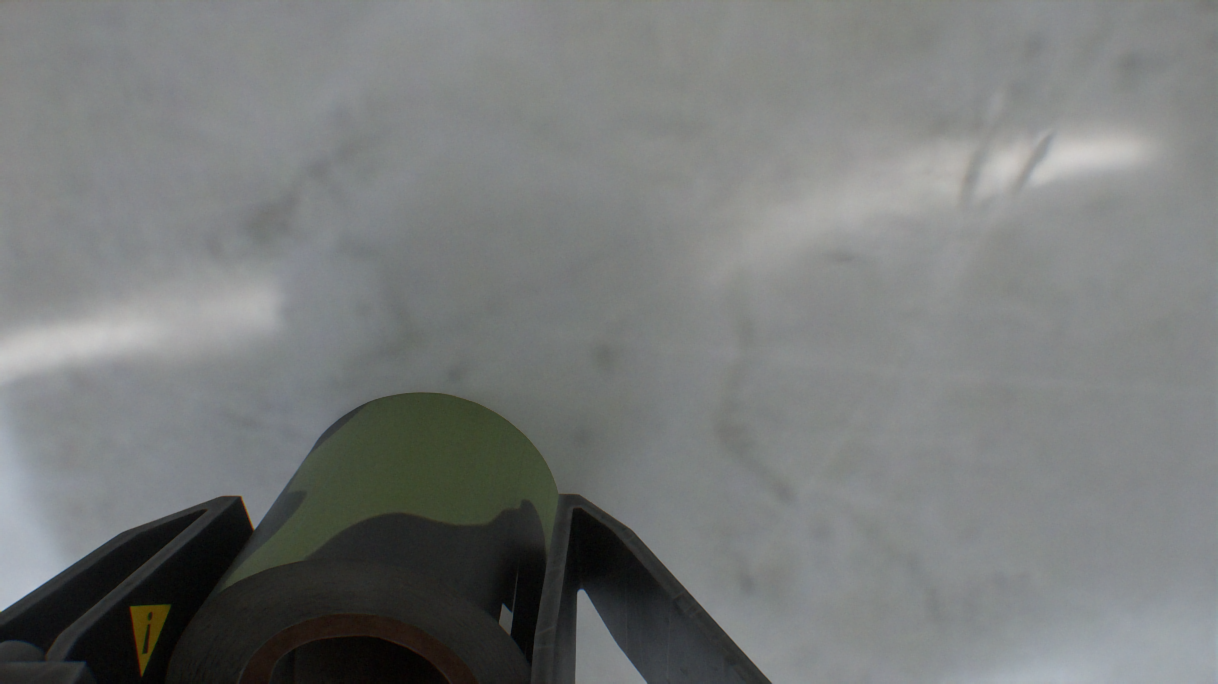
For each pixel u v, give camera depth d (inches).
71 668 2.54
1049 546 6.18
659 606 4.24
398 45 5.05
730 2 4.97
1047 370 5.73
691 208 5.37
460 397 5.78
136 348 5.66
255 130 5.20
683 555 6.20
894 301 5.57
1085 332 5.65
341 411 5.81
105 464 5.94
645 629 4.49
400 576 3.92
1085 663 6.52
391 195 5.34
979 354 5.69
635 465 5.96
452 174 5.29
